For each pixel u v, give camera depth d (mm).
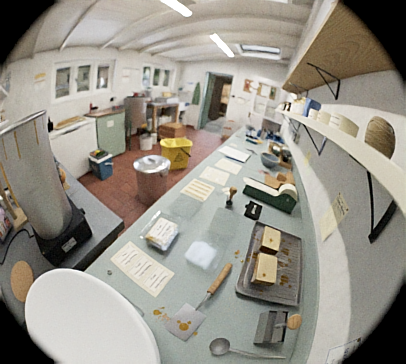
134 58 2271
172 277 324
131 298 250
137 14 842
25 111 790
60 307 70
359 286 104
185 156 2427
